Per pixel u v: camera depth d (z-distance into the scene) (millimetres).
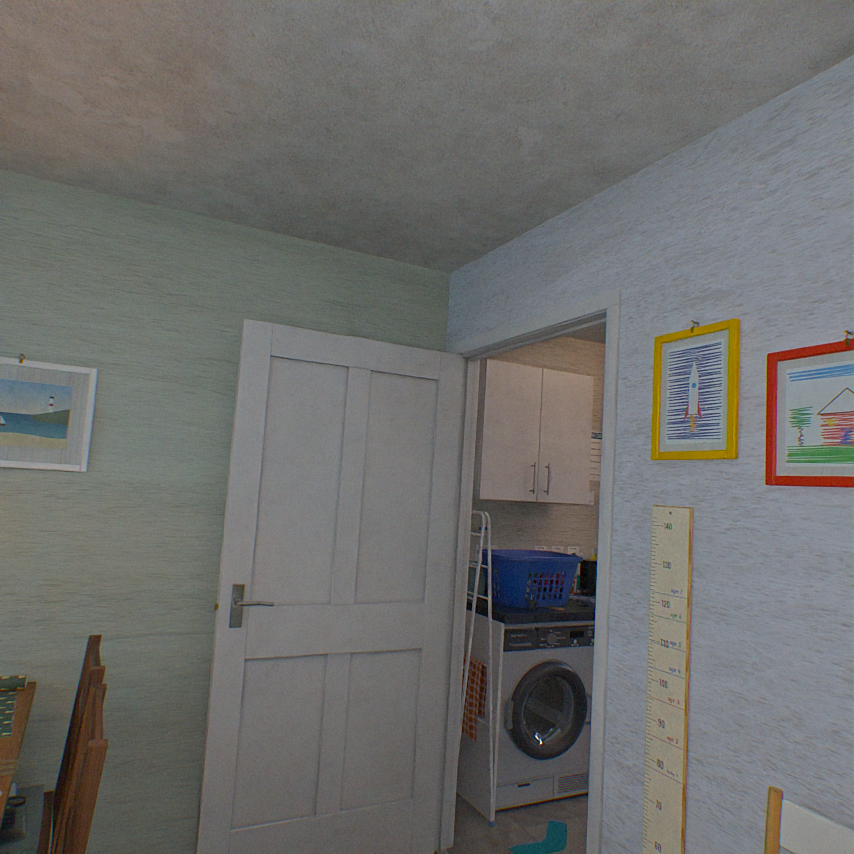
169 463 2397
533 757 3067
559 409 3573
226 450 2491
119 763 2272
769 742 1423
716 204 1689
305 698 2425
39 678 2179
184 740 2370
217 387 2488
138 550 2335
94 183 2270
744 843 1452
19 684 2057
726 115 1649
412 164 1998
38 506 2203
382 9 1356
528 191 2128
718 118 1664
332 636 2470
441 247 2668
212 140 1929
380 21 1391
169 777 2341
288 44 1483
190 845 2361
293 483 2447
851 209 1376
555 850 2723
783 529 1442
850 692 1286
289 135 1874
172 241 2442
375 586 2573
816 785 1327
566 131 1766
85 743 1604
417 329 2887
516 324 2433
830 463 1356
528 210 2270
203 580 2428
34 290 2231
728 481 1578
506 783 3031
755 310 1557
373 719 2541
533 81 1561
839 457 1341
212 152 2001
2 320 2185
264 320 2583
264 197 2298
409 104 1686
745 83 1520
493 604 3241
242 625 2323
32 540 2190
